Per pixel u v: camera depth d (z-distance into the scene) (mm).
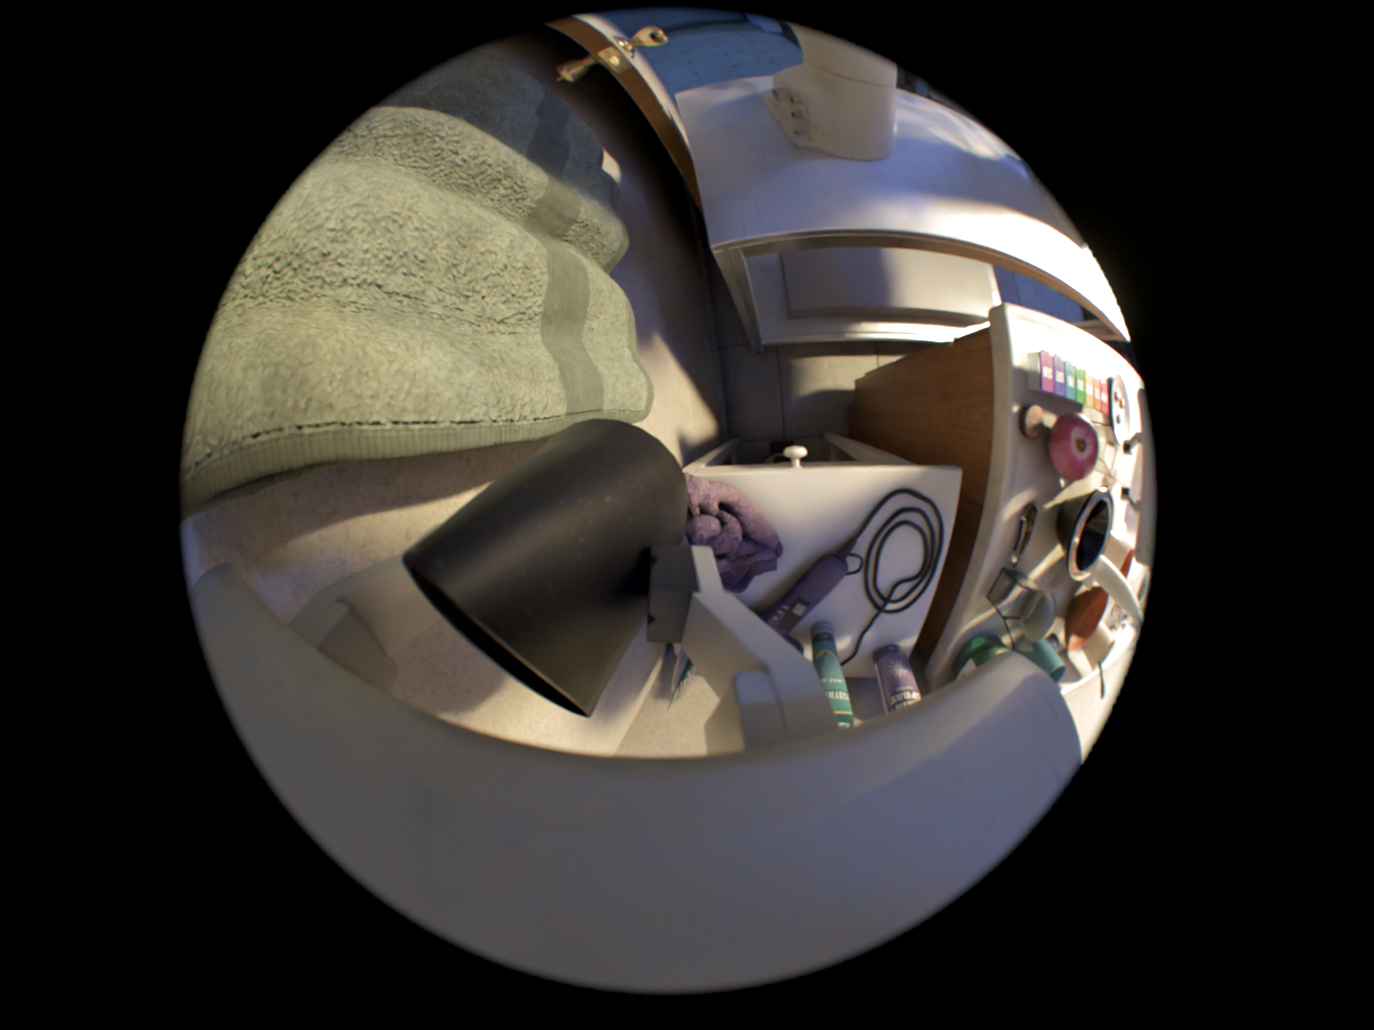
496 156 57
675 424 540
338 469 83
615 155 277
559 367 136
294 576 56
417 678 112
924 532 242
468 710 139
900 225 163
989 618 207
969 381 219
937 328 528
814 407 910
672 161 574
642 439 82
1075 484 107
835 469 274
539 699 204
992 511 191
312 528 69
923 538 244
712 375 880
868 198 164
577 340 160
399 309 63
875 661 299
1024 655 156
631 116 296
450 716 125
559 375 134
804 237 233
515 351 114
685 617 52
